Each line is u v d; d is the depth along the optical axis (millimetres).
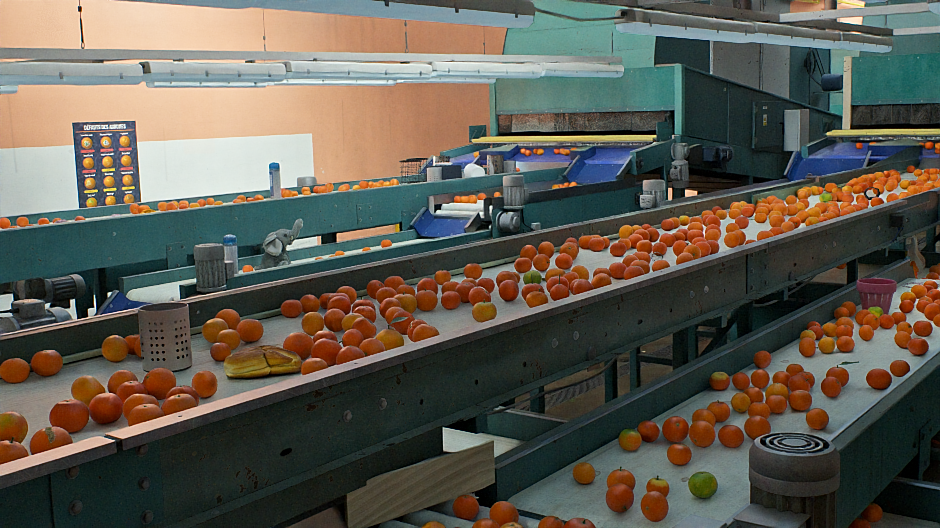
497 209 6612
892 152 7730
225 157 8600
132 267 6177
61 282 5692
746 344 3288
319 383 1883
